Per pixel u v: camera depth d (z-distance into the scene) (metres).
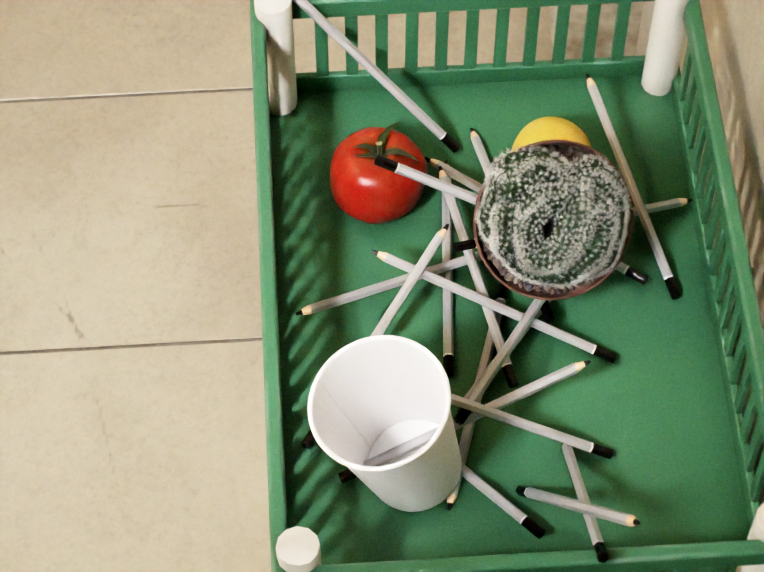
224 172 2.214
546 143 1.288
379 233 1.384
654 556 1.146
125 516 1.990
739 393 1.276
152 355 2.089
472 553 1.255
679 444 1.296
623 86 1.453
